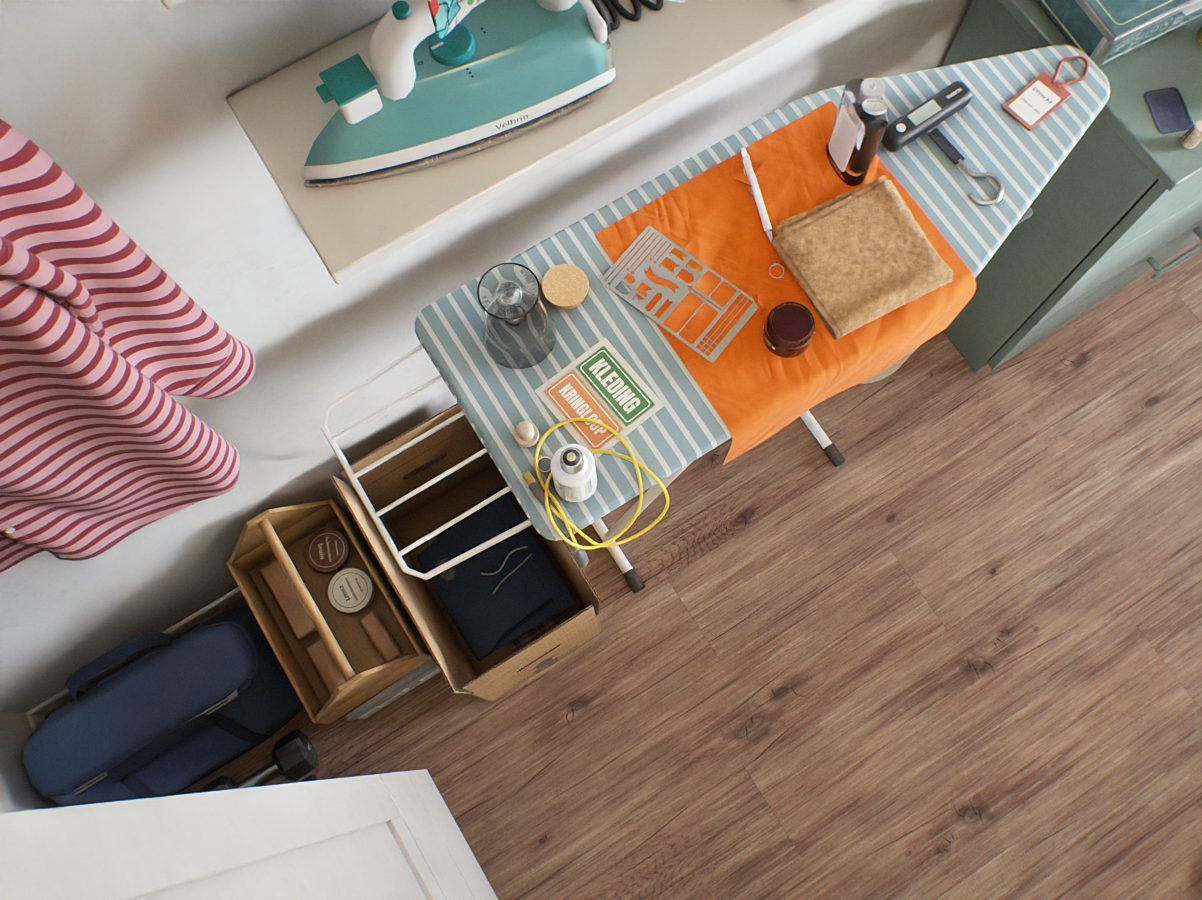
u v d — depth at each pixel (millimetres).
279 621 1788
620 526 1996
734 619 2016
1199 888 1865
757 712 1965
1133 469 2094
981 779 1925
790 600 2025
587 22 835
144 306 899
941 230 1301
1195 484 2083
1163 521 2062
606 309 1274
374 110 813
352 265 854
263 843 939
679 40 913
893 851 1890
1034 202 1680
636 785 1929
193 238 1043
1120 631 2000
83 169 884
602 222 1309
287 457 1618
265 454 1564
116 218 957
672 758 1942
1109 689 1969
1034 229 1718
